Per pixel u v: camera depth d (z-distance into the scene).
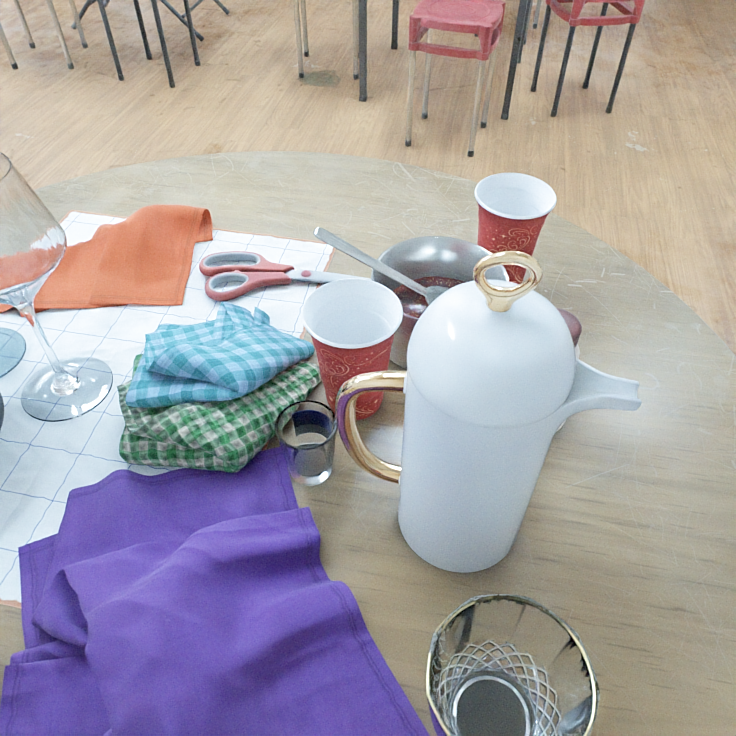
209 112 2.649
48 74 2.877
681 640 0.434
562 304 0.674
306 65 3.008
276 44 3.181
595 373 0.369
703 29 3.457
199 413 0.503
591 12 3.611
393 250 0.616
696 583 0.462
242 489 0.506
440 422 0.351
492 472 0.368
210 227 0.750
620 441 0.550
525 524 0.492
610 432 0.556
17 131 2.501
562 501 0.507
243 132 2.534
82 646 0.414
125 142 2.458
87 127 2.536
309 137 2.517
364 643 0.426
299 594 0.432
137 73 2.905
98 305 0.654
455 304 0.346
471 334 0.330
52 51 3.061
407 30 3.354
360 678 0.411
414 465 0.403
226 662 0.382
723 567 0.471
